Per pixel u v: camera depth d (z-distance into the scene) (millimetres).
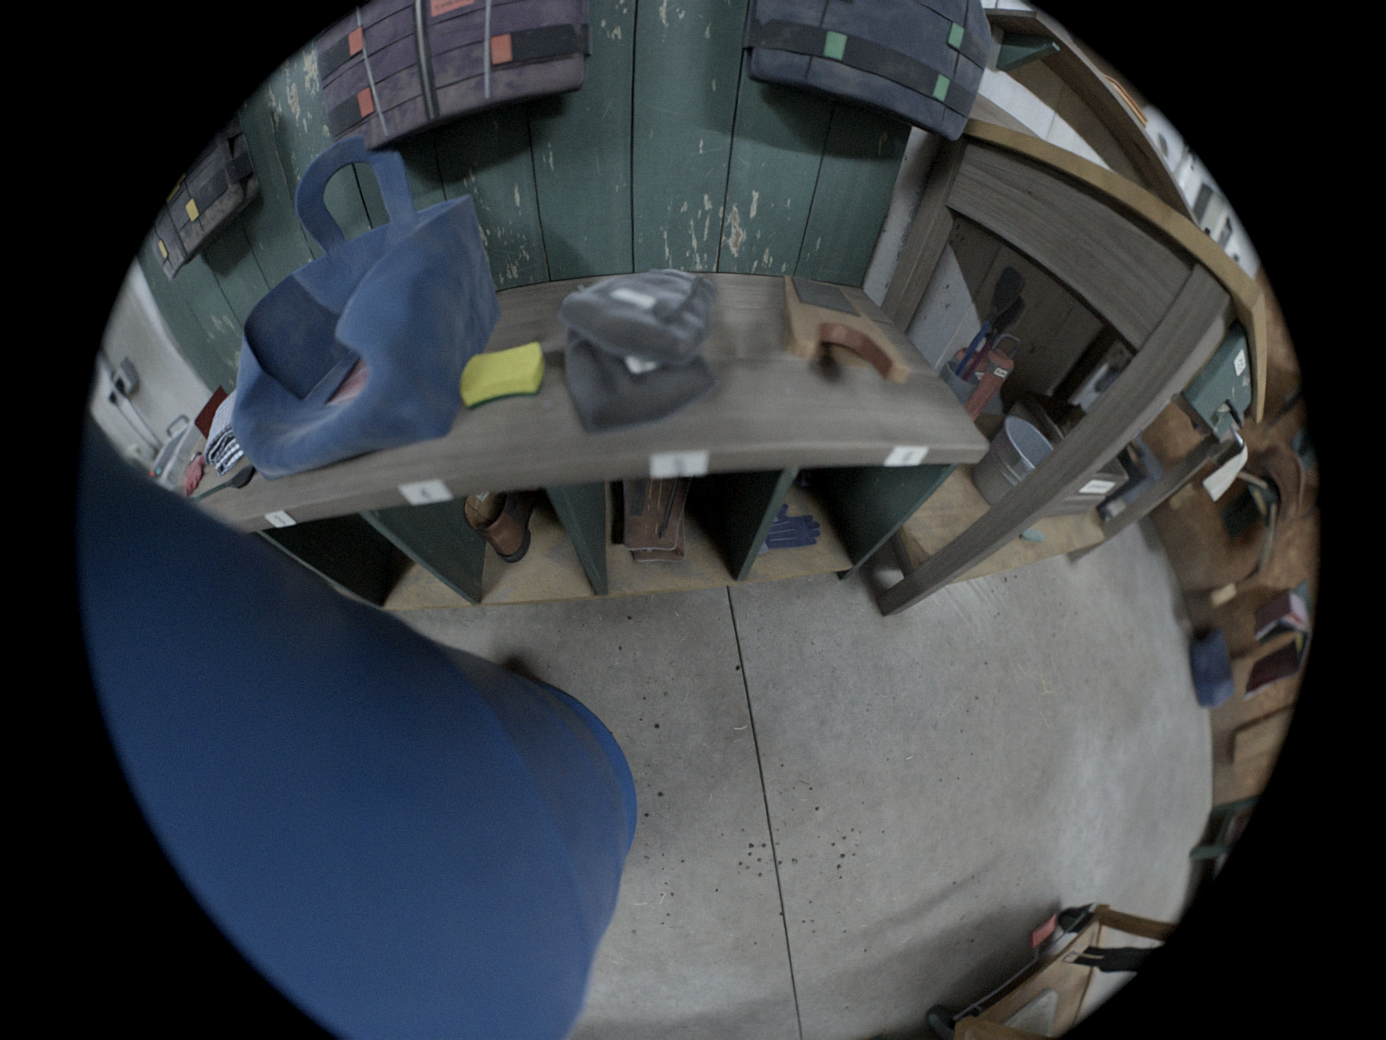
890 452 359
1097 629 735
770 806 548
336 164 145
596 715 616
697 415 345
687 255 496
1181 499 726
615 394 303
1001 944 299
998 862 437
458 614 683
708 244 482
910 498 521
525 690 356
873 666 689
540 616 700
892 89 181
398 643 171
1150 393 166
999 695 650
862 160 346
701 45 193
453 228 265
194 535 51
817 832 520
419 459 302
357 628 136
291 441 229
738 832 521
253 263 212
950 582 583
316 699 75
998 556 645
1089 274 195
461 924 63
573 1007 85
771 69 191
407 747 106
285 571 108
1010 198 248
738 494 603
